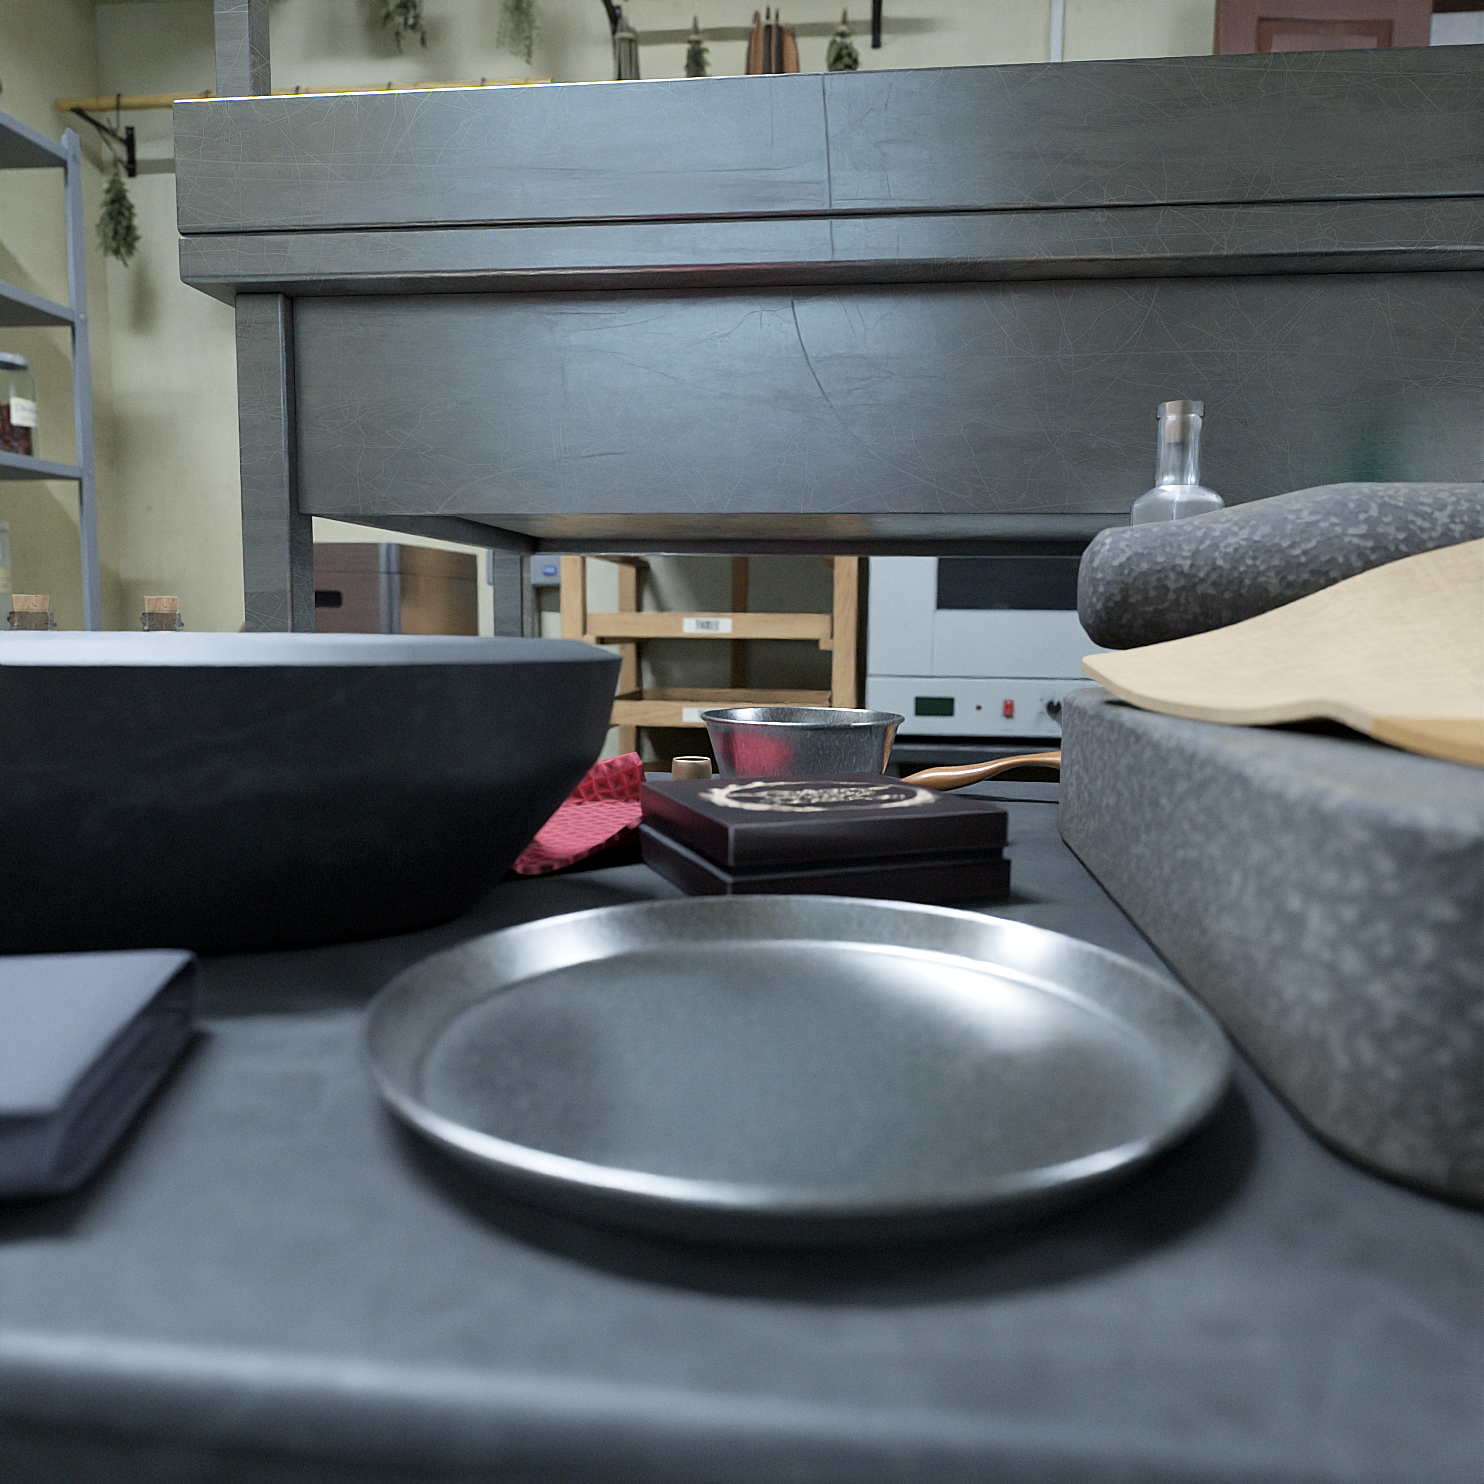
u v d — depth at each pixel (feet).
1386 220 2.077
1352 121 2.067
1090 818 1.354
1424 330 2.193
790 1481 0.427
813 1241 0.540
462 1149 0.568
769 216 2.207
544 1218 0.579
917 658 7.705
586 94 2.216
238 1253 0.544
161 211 9.895
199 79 9.744
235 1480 0.450
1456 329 2.186
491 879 1.134
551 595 9.832
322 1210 0.584
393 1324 0.491
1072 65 2.112
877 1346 0.479
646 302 2.355
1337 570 1.367
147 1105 0.707
